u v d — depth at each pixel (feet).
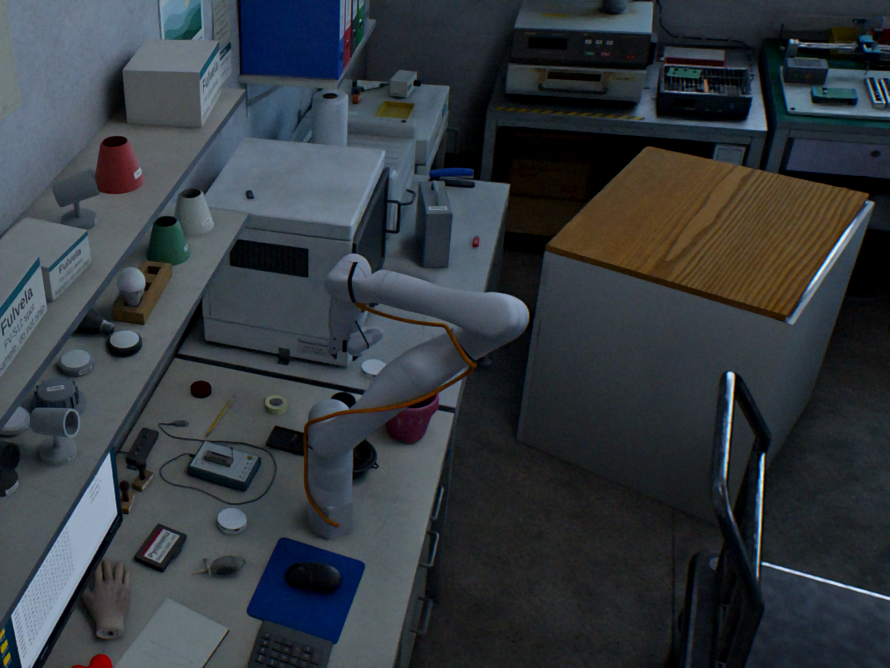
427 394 6.710
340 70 10.028
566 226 10.363
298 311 9.029
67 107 7.032
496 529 10.464
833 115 11.607
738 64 13.315
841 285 10.270
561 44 12.854
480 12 15.108
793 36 13.459
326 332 9.004
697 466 10.003
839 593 8.284
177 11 8.591
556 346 10.558
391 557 7.352
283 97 12.054
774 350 8.996
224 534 7.739
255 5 9.964
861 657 7.806
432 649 9.415
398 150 11.125
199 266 7.793
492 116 13.184
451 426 8.379
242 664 6.787
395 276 6.876
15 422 6.453
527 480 10.953
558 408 10.867
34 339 5.470
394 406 6.768
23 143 6.543
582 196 14.210
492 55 15.338
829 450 10.742
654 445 10.240
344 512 7.461
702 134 12.154
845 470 10.495
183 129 7.372
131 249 6.166
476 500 10.817
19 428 6.433
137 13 7.885
